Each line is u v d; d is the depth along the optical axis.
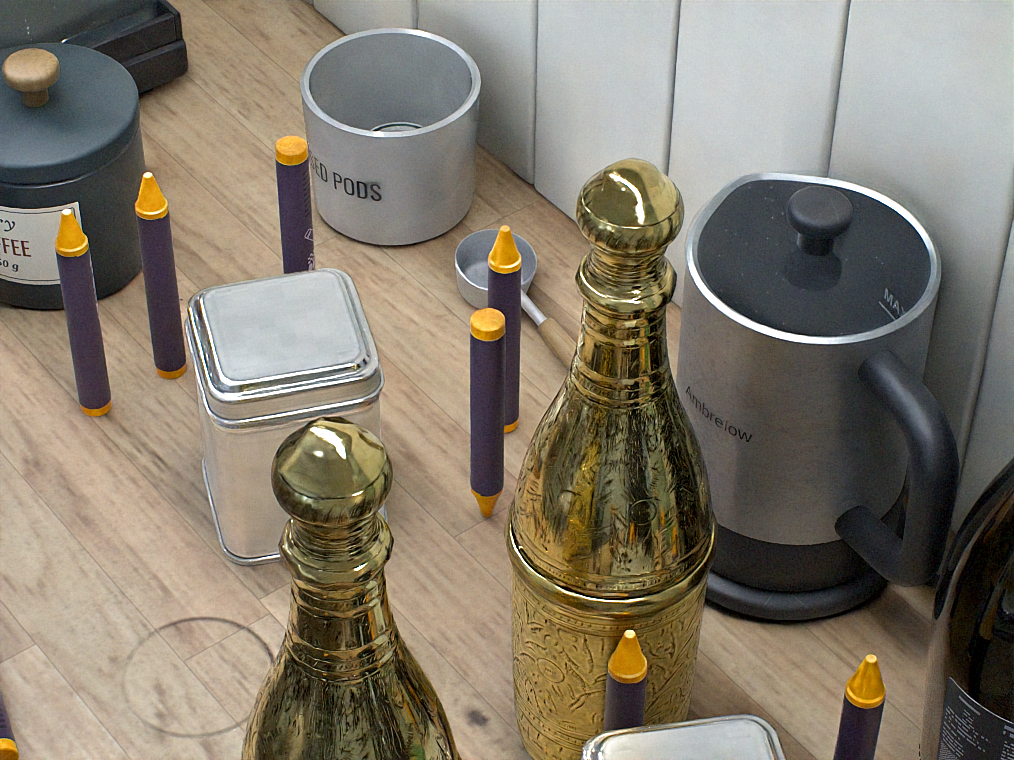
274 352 0.974
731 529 0.980
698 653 0.995
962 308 0.969
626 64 1.090
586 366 0.810
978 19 0.888
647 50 1.072
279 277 1.007
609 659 0.865
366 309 1.144
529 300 1.124
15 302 1.139
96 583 1.019
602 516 0.831
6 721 0.952
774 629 1.004
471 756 0.956
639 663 0.859
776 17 0.986
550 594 0.857
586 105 1.132
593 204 0.764
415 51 1.187
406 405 1.098
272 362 0.970
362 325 0.991
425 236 1.173
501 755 0.957
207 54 1.287
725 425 0.945
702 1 1.022
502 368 0.983
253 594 1.016
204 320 0.988
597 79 1.115
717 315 0.914
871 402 0.926
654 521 0.834
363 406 0.980
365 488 0.677
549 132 1.170
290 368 0.967
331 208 1.171
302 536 0.696
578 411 0.820
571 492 0.831
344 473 0.675
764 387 0.920
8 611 1.008
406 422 1.090
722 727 0.840
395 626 0.743
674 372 1.115
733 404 0.935
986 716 0.866
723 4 1.011
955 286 0.967
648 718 0.905
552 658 0.884
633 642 0.853
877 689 0.851
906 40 0.926
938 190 0.950
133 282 1.156
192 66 1.280
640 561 0.841
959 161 0.932
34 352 1.121
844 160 0.990
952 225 0.952
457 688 0.981
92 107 1.107
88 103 1.109
